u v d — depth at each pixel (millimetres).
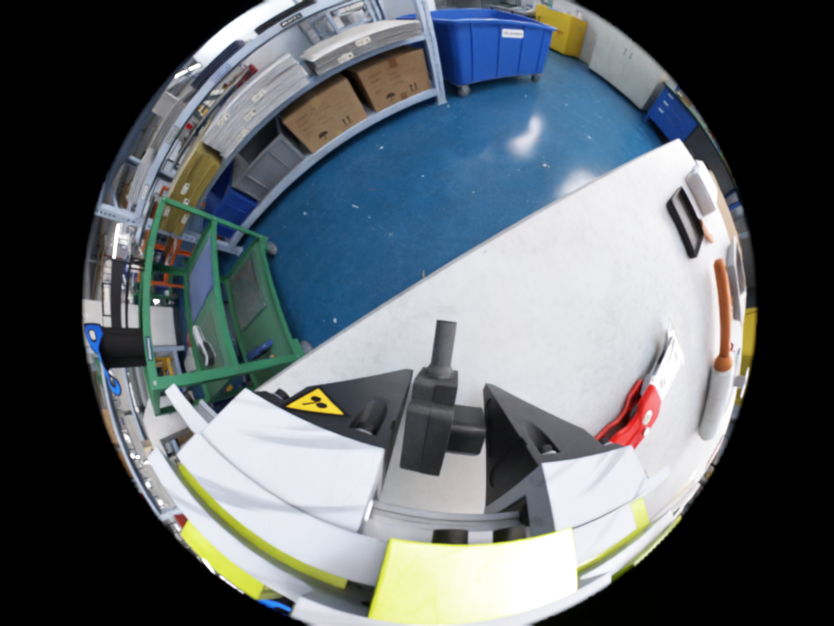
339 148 1117
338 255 1046
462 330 111
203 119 669
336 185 1088
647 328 85
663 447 62
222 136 418
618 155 745
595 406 91
